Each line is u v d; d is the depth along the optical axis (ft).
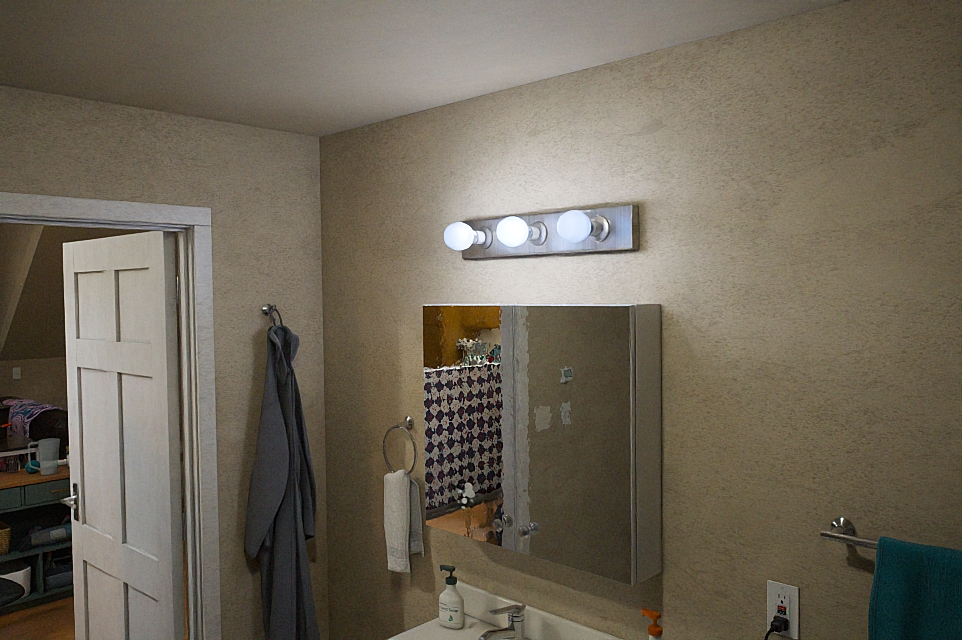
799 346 5.401
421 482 8.221
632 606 6.434
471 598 7.658
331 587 9.442
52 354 25.986
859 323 5.122
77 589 10.216
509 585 7.391
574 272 6.728
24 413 21.071
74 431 10.093
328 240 9.232
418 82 6.938
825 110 5.224
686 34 5.725
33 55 6.033
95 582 9.926
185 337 8.232
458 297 7.734
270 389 8.494
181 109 7.833
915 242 4.874
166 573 8.501
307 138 9.172
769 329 5.545
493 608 7.453
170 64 6.310
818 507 5.349
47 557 15.542
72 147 7.299
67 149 7.268
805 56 5.303
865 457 5.125
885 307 5.008
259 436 8.468
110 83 6.849
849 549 5.216
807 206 5.329
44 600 15.070
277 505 8.399
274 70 6.514
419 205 8.089
